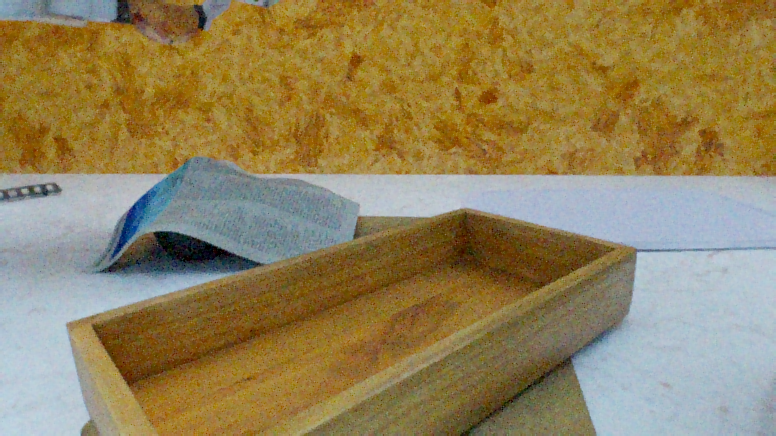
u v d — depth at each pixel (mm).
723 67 730
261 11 813
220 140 888
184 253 469
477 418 242
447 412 225
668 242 487
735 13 708
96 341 233
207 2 489
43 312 388
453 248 427
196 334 289
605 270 303
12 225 626
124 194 773
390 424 200
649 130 771
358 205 532
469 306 347
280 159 880
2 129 953
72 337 238
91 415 246
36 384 295
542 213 591
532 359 266
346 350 297
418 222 400
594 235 511
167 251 481
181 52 854
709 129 757
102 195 771
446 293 368
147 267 474
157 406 252
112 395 193
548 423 247
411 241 391
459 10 766
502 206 625
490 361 239
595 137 786
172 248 468
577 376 288
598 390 275
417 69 800
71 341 245
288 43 821
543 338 270
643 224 543
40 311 389
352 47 807
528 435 239
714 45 724
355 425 187
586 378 286
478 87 793
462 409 232
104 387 198
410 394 204
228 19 825
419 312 341
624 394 271
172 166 917
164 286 430
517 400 265
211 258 492
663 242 488
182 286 429
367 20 791
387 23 788
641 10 726
